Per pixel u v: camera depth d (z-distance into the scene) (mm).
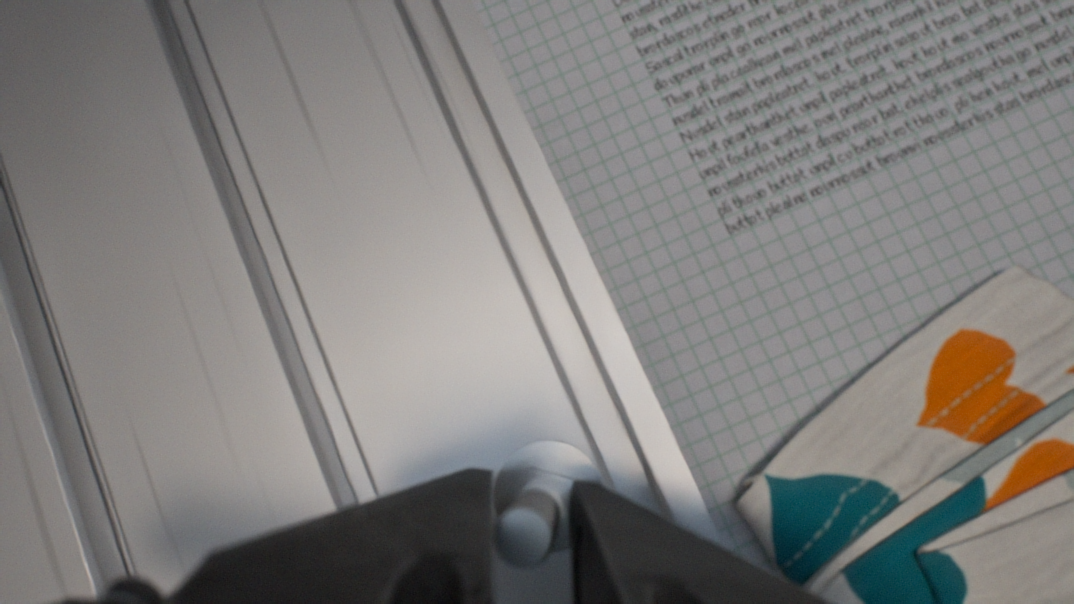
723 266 174
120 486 178
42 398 184
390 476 173
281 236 184
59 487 179
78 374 183
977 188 172
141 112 192
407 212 182
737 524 165
